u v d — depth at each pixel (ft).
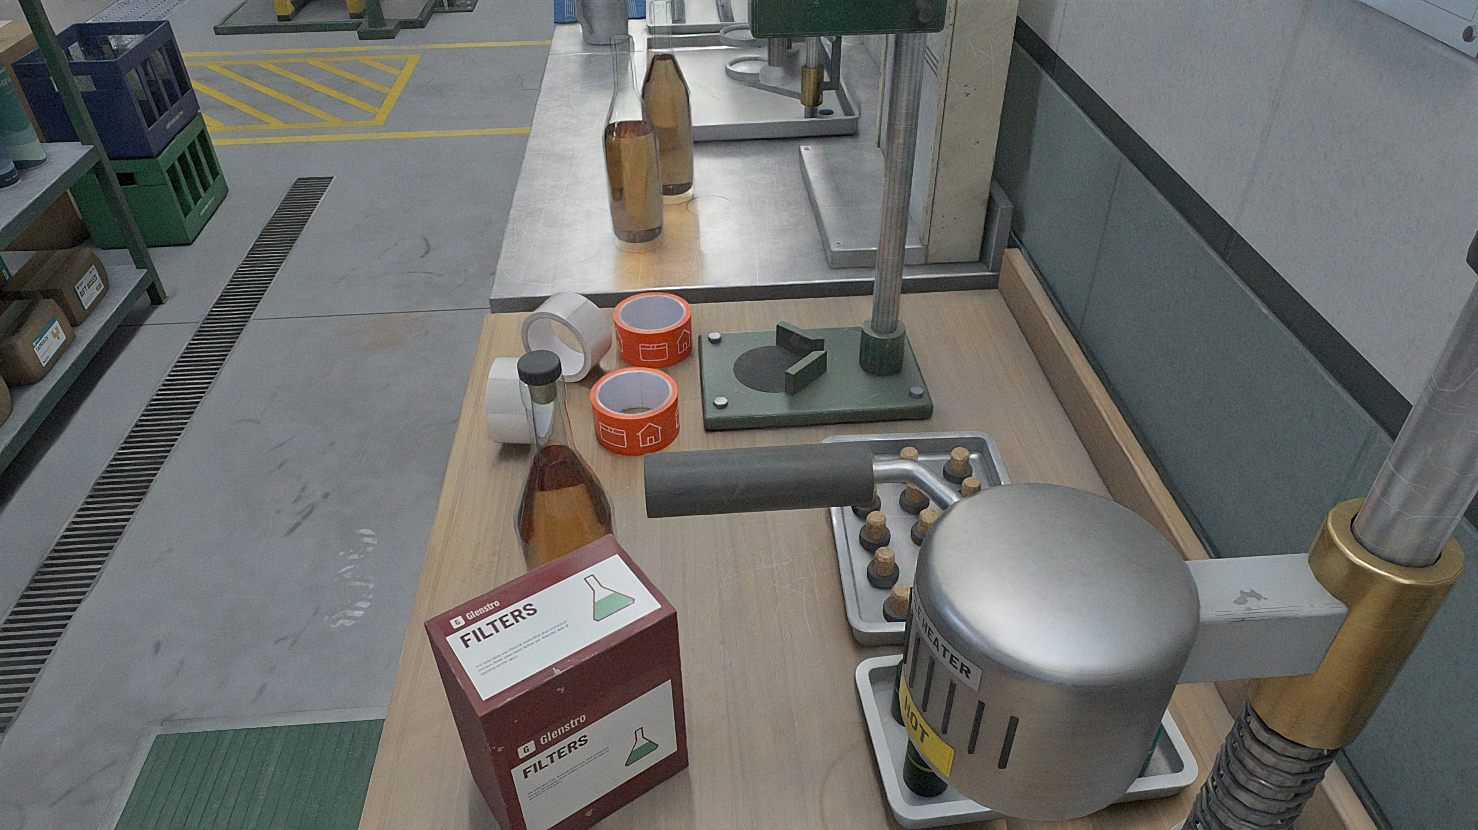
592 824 2.362
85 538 7.158
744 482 1.329
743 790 2.440
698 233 4.766
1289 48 2.405
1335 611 1.184
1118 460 3.193
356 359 8.934
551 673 2.003
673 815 2.389
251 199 11.580
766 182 5.213
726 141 5.652
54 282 8.517
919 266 4.491
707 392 3.625
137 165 10.081
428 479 7.628
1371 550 1.164
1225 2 2.670
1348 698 1.257
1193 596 1.133
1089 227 3.635
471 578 3.007
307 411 8.328
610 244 4.687
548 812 2.225
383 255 10.471
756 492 1.333
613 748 2.249
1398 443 1.109
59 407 8.408
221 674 6.189
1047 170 4.016
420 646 2.803
